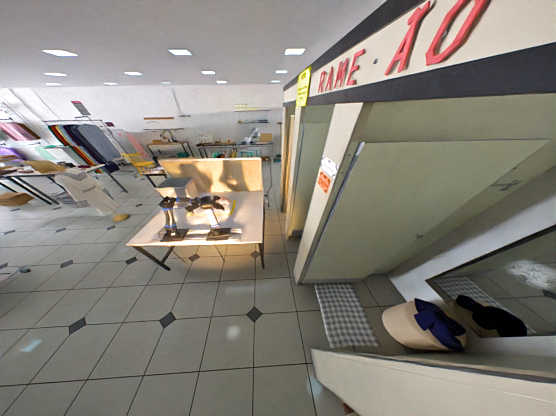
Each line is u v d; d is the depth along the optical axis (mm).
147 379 1111
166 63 2140
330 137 614
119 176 4564
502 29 175
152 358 1205
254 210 1772
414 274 1425
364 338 1280
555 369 523
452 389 248
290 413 978
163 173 2781
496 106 504
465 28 198
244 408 997
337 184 616
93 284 1728
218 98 4346
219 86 4148
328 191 670
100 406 1013
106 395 1052
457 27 213
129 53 1740
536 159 673
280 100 4459
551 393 158
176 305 1528
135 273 1836
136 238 1415
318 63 668
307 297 1573
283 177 2257
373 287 1649
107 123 4250
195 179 2026
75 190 2075
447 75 222
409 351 1215
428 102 485
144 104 4360
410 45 272
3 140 4797
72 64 2105
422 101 482
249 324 1384
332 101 568
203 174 1970
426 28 251
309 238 1027
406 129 545
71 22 1116
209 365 1167
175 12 1024
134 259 2009
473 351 1040
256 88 4222
